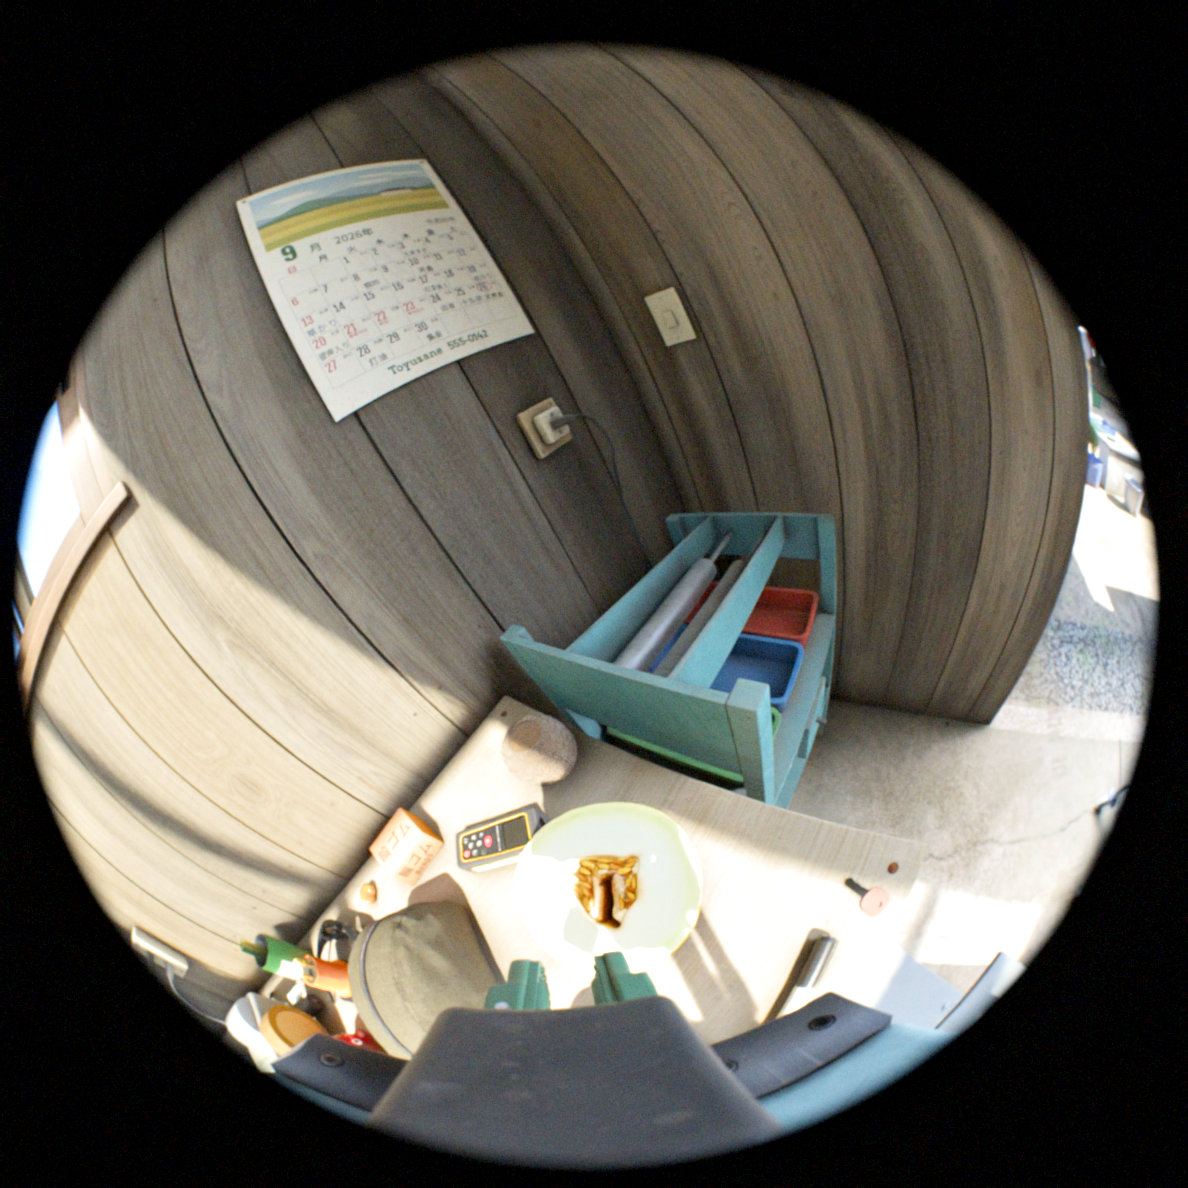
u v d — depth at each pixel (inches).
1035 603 14.04
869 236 8.15
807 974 5.10
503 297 17.89
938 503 18.40
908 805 25.30
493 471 20.38
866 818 27.55
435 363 16.10
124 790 4.61
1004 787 17.12
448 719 20.43
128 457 5.06
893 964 12.00
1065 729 12.71
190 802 8.15
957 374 11.05
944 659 25.66
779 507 29.25
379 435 15.10
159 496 7.14
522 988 2.34
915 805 24.70
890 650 30.55
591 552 27.17
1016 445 10.05
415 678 18.38
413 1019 4.37
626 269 20.15
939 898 14.58
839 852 8.28
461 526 19.42
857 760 33.32
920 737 29.91
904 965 10.98
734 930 7.92
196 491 8.73
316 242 8.10
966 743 24.83
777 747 20.69
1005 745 20.21
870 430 19.16
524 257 18.18
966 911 10.65
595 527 26.92
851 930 5.82
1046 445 7.50
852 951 5.16
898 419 16.95
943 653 25.43
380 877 14.27
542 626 24.54
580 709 20.84
